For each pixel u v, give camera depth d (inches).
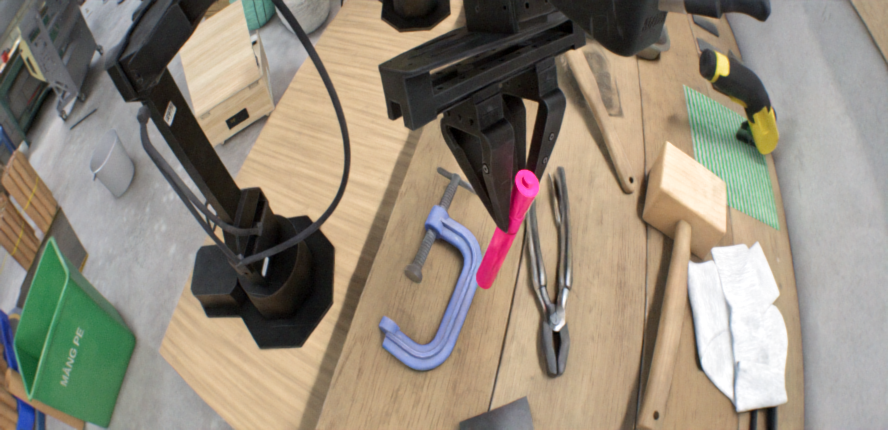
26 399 22.33
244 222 17.70
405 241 17.11
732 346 13.40
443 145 19.75
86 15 128.26
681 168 15.73
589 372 13.89
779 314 13.68
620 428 12.61
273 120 30.88
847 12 9.68
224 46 56.40
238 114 62.18
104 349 37.39
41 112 86.60
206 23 54.07
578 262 16.33
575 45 9.02
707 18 27.45
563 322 14.48
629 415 12.82
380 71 7.40
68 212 58.93
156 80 9.03
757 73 22.17
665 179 15.43
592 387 13.58
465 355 14.56
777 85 18.95
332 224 25.67
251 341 21.45
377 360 14.50
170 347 20.72
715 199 14.79
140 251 54.12
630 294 15.40
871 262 7.62
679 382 13.15
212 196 15.34
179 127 12.73
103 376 36.83
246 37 57.81
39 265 30.16
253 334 21.34
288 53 78.55
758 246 15.85
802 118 15.52
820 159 13.27
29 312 27.27
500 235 10.51
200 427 40.44
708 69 16.34
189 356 20.57
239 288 21.53
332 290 22.93
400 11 36.60
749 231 16.47
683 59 23.85
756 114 16.63
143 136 10.30
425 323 15.25
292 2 72.45
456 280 16.15
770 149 17.62
